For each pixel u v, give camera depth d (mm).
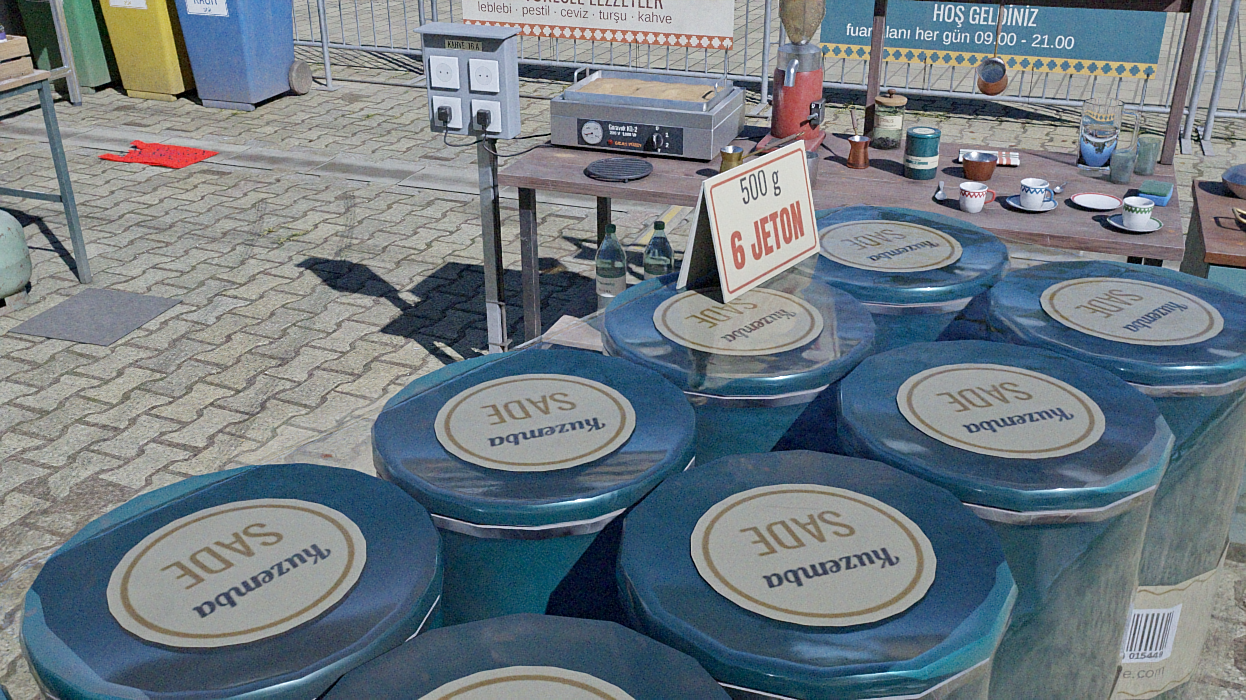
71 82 6798
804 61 3118
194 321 4149
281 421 3497
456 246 4792
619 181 2995
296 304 4271
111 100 6979
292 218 5115
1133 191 2892
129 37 6840
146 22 6746
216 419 3508
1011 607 373
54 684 343
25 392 3672
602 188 2975
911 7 6301
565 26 7045
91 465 3280
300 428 3463
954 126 6377
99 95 7087
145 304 4263
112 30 6862
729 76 6825
